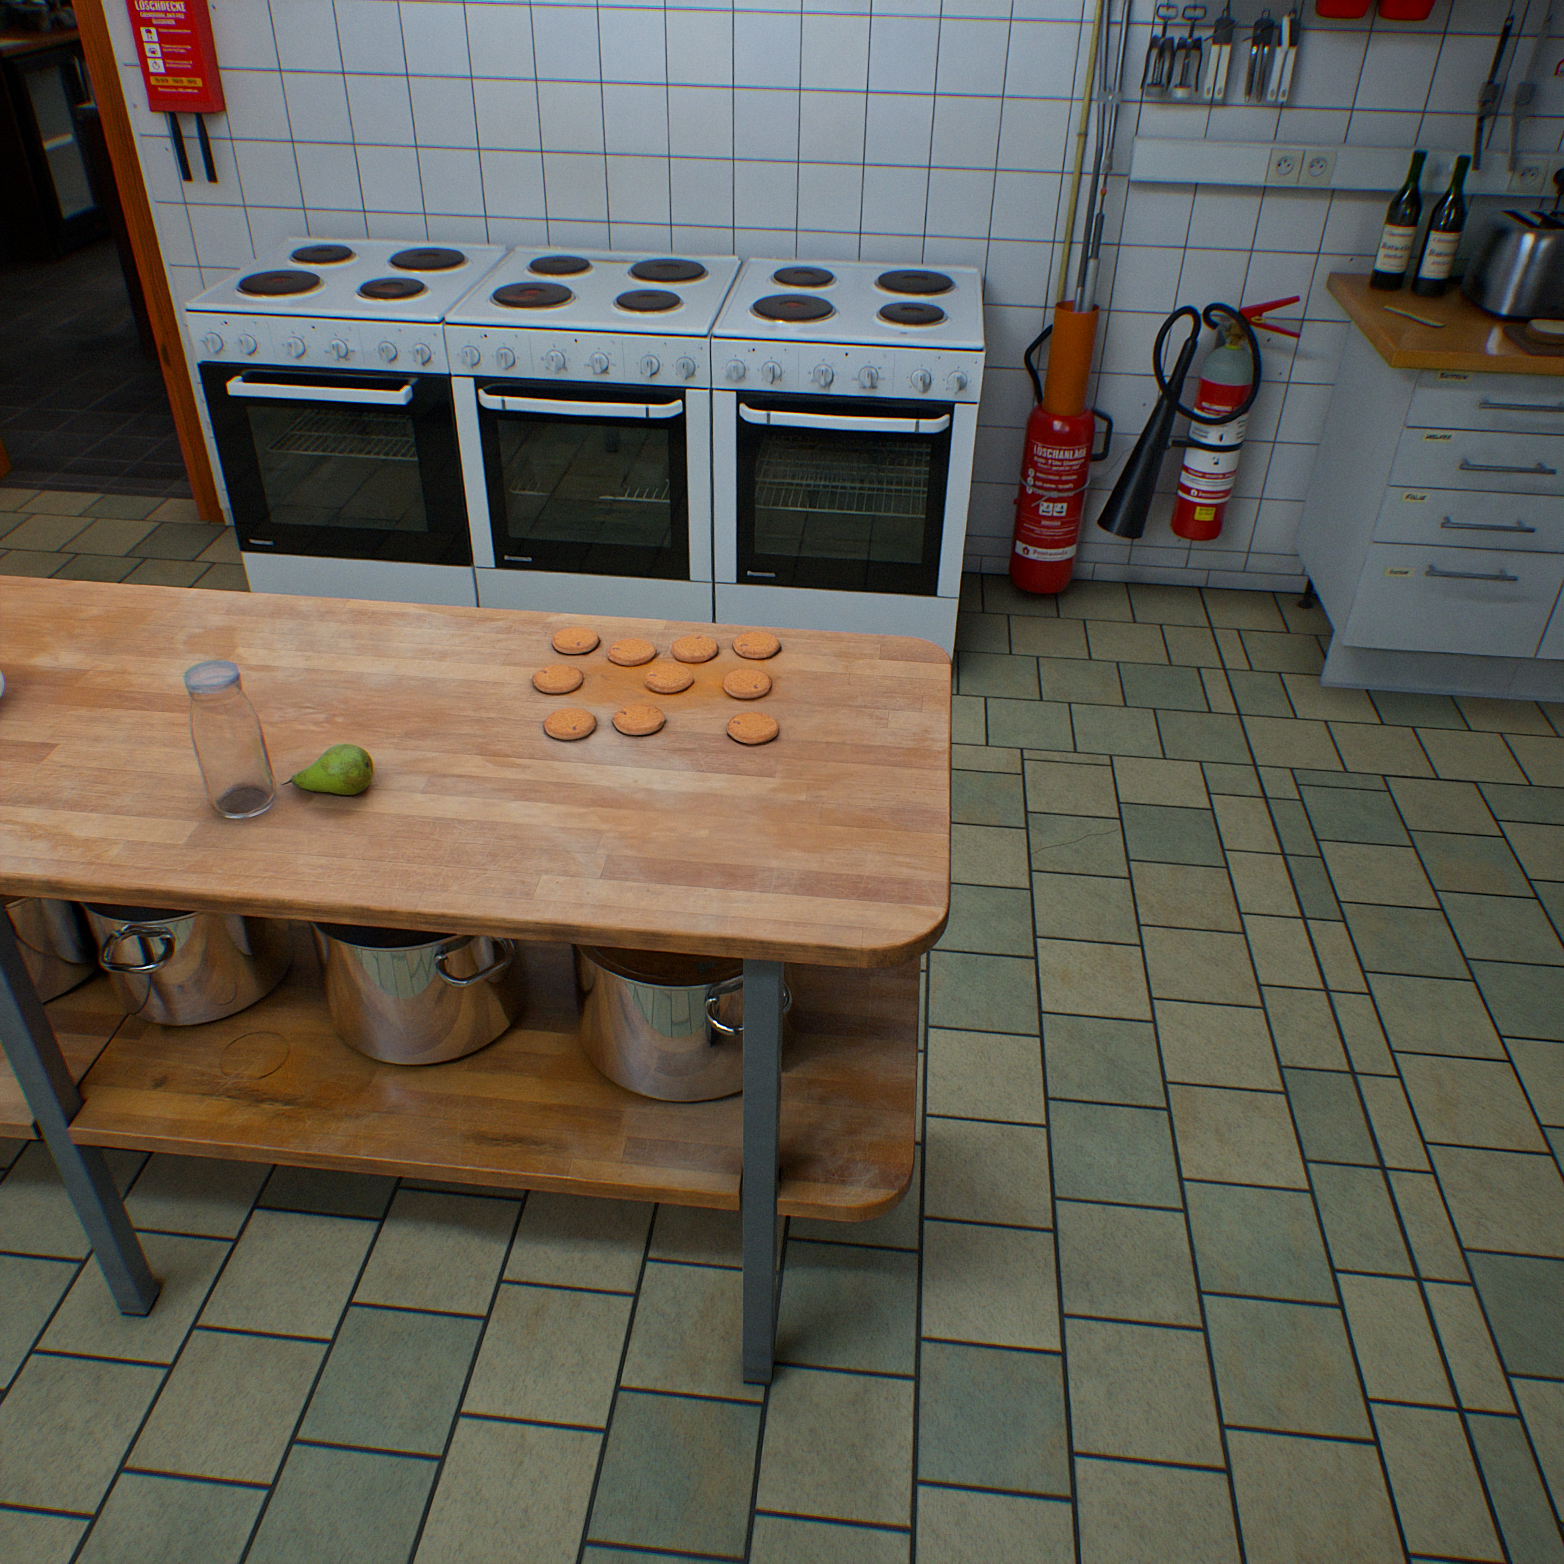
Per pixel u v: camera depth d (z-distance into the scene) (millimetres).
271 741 1608
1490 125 3137
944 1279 2007
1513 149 3095
